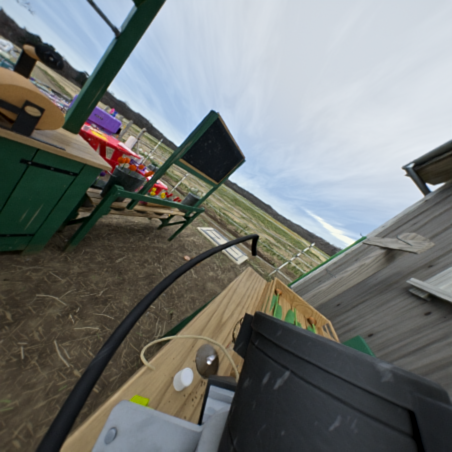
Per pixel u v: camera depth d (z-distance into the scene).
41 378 0.541
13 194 0.610
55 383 0.549
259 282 0.695
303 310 0.638
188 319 0.806
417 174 1.788
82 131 1.910
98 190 1.048
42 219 0.756
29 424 0.461
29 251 0.850
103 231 1.383
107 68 0.791
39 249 0.879
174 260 1.604
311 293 1.006
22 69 0.631
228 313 0.405
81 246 1.113
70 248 1.008
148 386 0.201
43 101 0.484
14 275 0.751
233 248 2.971
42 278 0.806
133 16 0.714
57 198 0.721
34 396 0.505
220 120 0.935
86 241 1.178
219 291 1.573
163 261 1.489
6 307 0.644
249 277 0.681
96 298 0.868
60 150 0.576
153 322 0.929
